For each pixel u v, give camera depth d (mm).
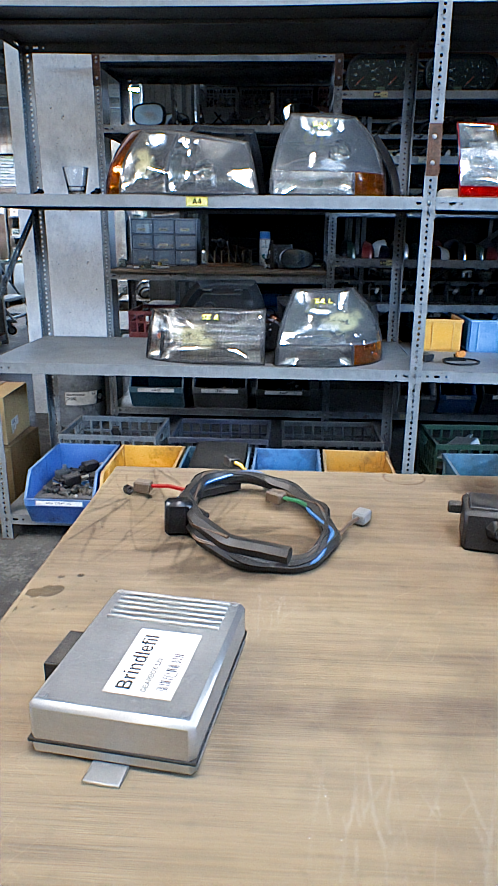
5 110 14948
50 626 595
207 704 450
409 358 2563
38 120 3863
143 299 9748
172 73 3963
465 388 3994
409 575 688
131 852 381
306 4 2045
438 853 382
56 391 3080
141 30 2467
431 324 2693
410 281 6017
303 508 824
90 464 2698
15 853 380
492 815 407
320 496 888
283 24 2323
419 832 396
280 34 2501
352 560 718
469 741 466
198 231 4217
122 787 425
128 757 436
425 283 2258
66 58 3762
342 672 537
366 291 8231
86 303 4149
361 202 2198
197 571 692
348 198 2197
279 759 449
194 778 433
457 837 393
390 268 8139
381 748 459
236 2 2053
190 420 3070
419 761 448
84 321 4182
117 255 15719
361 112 4064
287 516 825
